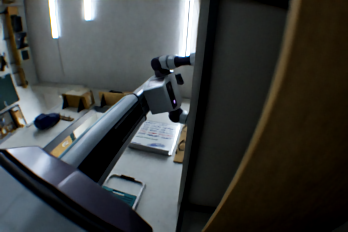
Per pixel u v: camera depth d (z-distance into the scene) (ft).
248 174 0.668
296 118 0.473
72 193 0.579
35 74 11.331
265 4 1.268
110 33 8.545
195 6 6.992
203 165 2.726
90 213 0.573
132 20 7.930
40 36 9.256
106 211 0.661
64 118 6.900
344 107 0.396
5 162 0.469
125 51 9.066
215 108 2.081
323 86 0.388
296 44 0.351
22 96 10.256
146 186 4.254
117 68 9.803
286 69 0.399
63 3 7.623
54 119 6.286
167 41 8.324
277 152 0.569
